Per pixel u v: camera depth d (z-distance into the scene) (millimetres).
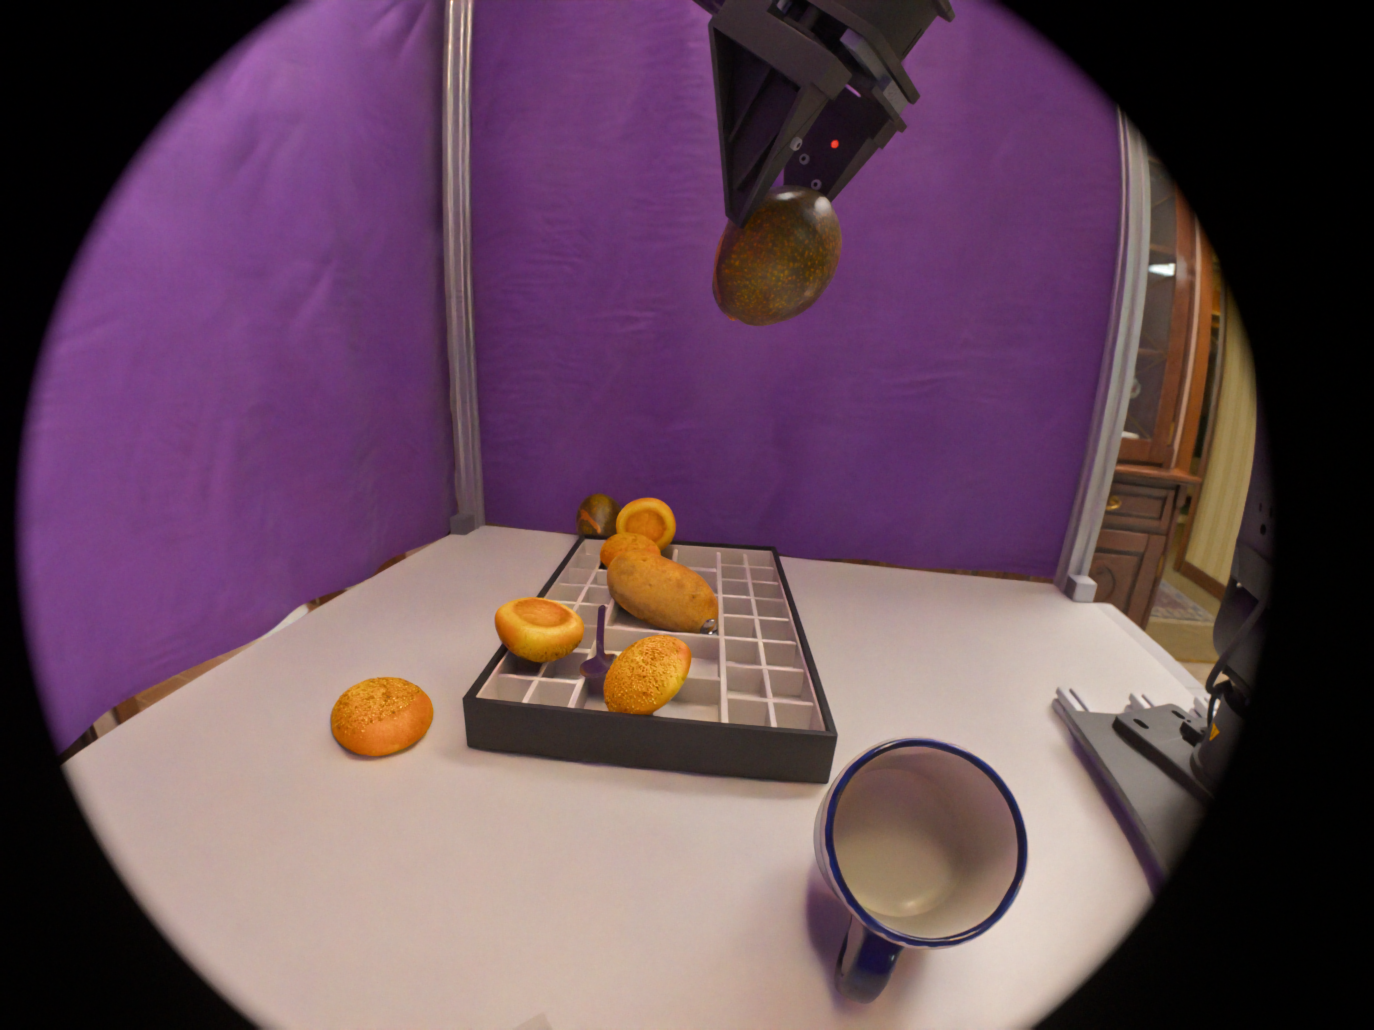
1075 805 336
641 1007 225
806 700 425
